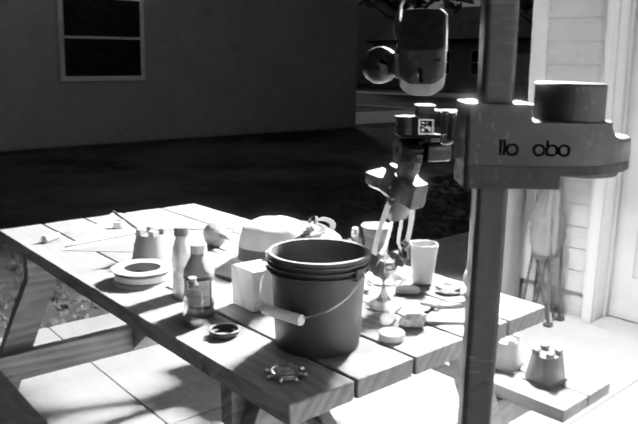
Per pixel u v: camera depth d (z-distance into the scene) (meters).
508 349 1.911
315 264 1.202
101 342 2.244
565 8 3.421
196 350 1.281
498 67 0.781
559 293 3.525
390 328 1.362
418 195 1.374
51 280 2.140
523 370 1.923
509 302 1.566
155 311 1.478
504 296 1.607
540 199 3.468
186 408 2.590
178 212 2.484
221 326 1.381
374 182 1.432
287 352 1.273
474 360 0.852
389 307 1.498
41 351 2.113
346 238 5.239
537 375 1.836
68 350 2.172
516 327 1.475
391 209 1.408
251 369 1.202
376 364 1.230
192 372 2.901
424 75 0.875
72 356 2.184
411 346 1.312
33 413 1.632
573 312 3.618
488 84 0.785
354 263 1.226
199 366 1.277
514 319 1.465
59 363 2.158
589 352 3.148
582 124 0.778
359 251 1.334
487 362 0.852
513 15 0.769
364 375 1.185
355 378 1.176
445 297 1.597
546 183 0.789
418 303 1.555
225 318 1.445
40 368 2.119
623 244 3.488
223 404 1.254
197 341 1.321
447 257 4.742
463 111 0.797
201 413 2.561
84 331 3.321
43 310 2.137
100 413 2.532
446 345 1.321
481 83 0.791
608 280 3.534
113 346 2.275
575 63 3.417
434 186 7.552
